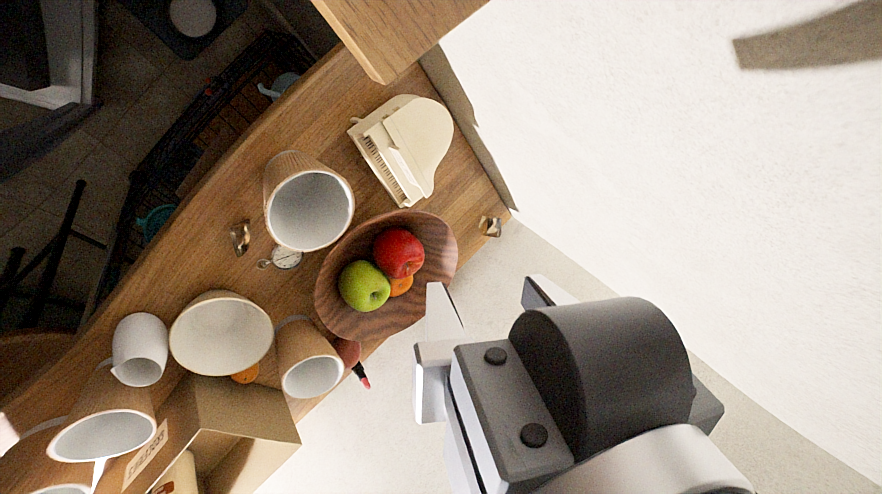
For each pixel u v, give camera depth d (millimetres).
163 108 1018
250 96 1126
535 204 599
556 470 68
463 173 644
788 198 174
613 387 70
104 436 415
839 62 119
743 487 61
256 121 443
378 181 562
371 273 558
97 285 606
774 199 183
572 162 385
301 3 710
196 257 459
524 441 72
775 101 144
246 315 534
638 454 64
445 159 608
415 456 604
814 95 131
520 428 77
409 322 665
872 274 169
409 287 639
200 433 610
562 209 517
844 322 205
